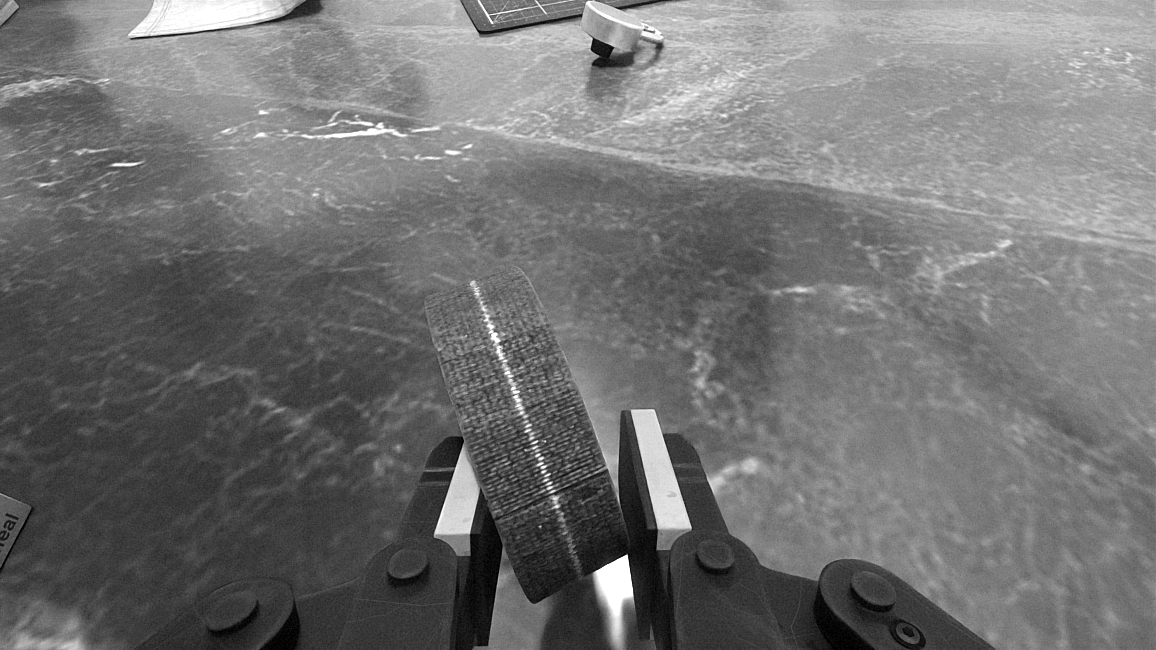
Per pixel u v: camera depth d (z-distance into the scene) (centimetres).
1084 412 20.2
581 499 8.5
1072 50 39.4
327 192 31.3
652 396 21.3
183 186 32.2
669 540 7.7
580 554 8.8
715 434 20.1
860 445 19.6
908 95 36.1
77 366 23.4
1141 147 31.1
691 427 20.4
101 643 16.3
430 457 9.7
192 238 28.9
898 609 6.3
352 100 38.6
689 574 6.7
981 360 21.9
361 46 44.8
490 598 8.4
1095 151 31.1
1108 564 16.7
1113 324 22.8
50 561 18.0
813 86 37.4
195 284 26.6
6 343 24.5
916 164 30.9
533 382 8.5
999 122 33.5
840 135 33.2
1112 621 15.7
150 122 37.6
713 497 8.9
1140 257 25.3
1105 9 44.0
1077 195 28.5
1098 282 24.4
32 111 39.3
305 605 6.7
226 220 29.9
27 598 17.2
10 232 29.9
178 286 26.5
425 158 33.2
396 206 30.1
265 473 19.8
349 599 6.8
